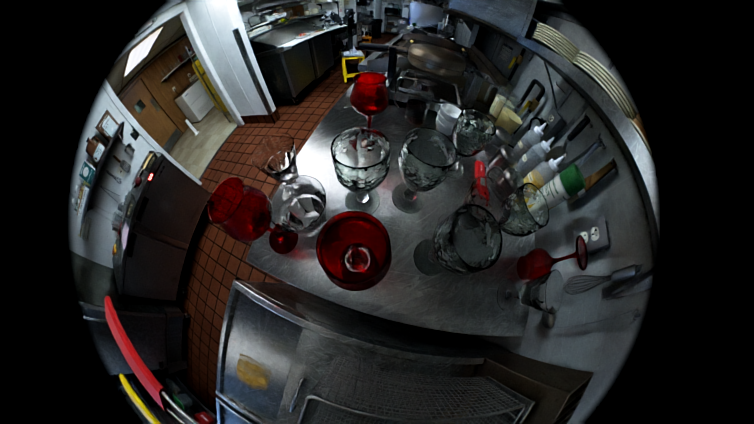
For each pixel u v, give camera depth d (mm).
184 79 1331
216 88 1155
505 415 83
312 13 1412
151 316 478
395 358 274
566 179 187
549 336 203
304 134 1683
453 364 260
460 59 325
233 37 592
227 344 262
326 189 397
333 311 447
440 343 358
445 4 454
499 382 162
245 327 285
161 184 660
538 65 255
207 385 724
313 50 1469
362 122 478
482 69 666
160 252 728
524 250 339
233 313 291
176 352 656
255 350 269
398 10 2728
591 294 117
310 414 146
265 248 350
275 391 235
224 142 1751
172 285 854
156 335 468
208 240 1284
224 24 404
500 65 602
